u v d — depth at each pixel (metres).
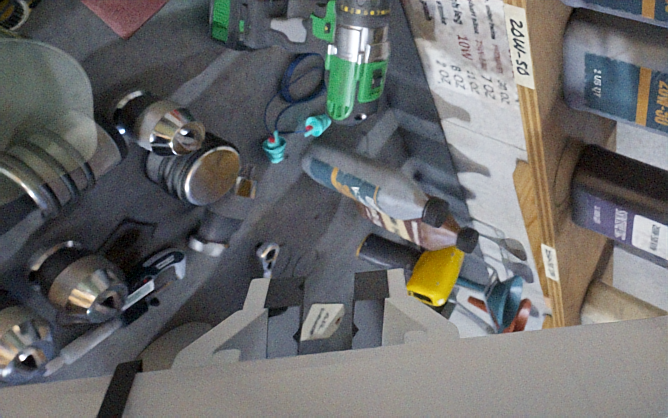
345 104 0.595
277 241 0.861
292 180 0.859
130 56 0.592
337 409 0.108
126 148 0.540
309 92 0.848
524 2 0.376
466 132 0.994
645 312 0.824
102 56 0.566
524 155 0.951
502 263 1.341
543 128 0.476
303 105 0.843
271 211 0.834
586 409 0.113
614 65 0.449
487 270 1.425
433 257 1.032
